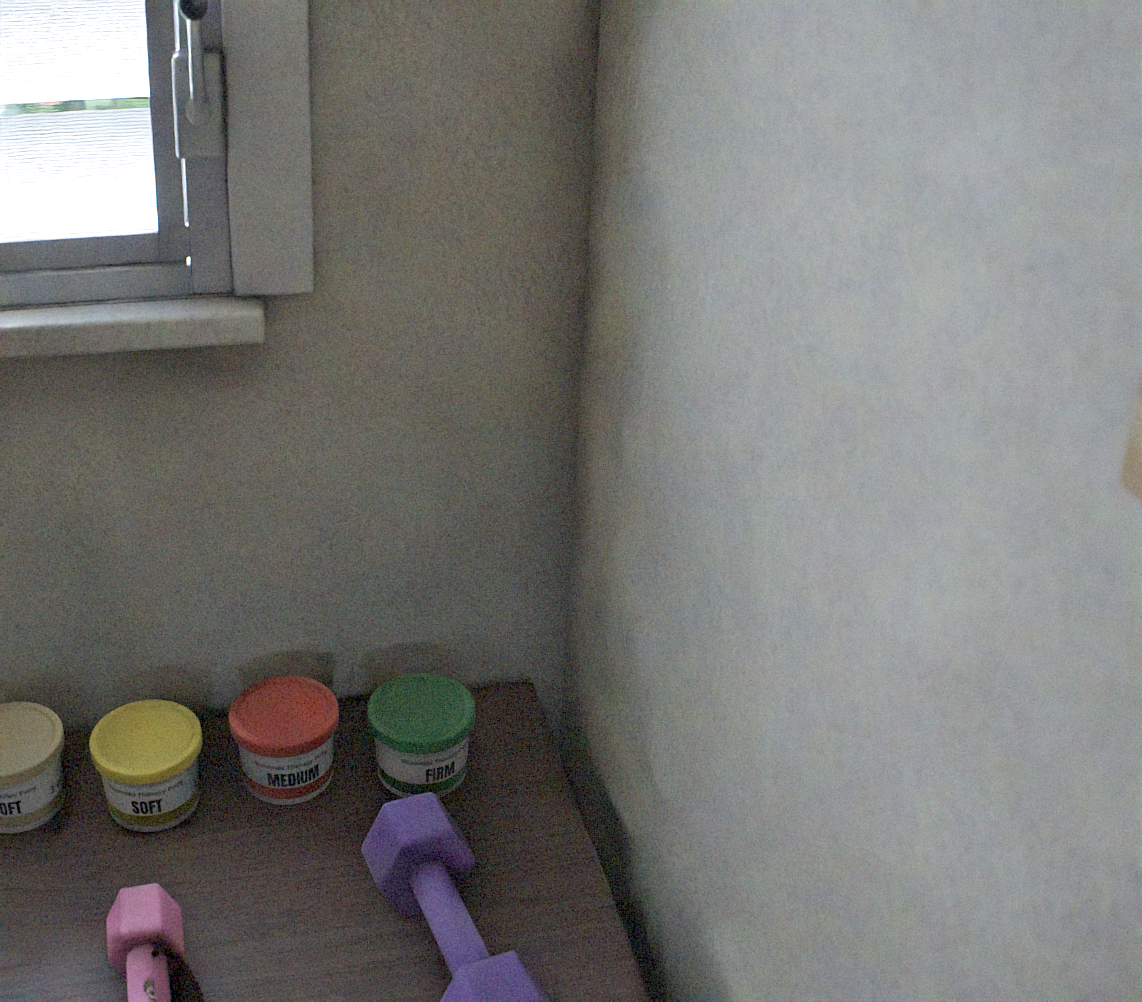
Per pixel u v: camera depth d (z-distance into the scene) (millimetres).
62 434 841
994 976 432
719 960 714
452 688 912
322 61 785
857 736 530
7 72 748
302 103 781
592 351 891
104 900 780
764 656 624
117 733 842
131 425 852
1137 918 354
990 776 431
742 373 628
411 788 879
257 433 879
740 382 632
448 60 805
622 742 882
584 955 772
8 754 814
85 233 871
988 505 423
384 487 923
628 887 891
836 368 528
